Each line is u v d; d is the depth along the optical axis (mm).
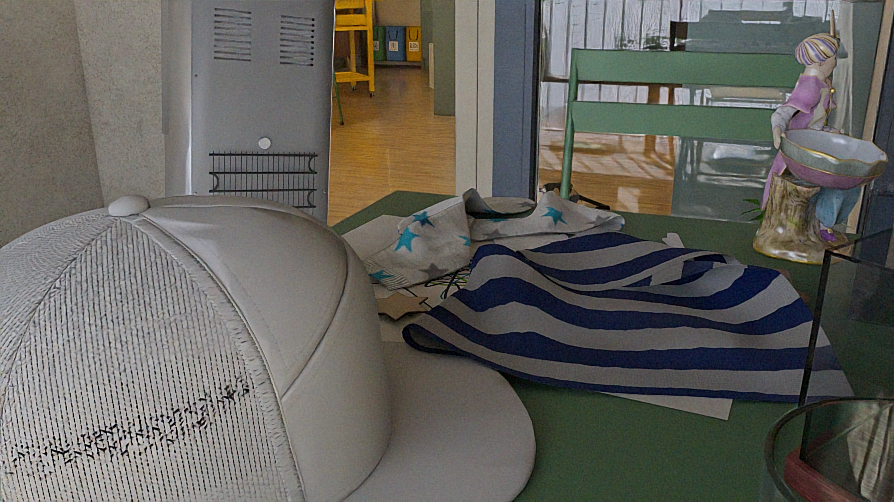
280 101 1621
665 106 1178
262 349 266
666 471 330
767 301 467
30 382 246
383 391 325
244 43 1556
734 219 2738
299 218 321
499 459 329
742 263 579
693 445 348
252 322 266
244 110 1585
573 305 471
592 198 3470
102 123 2449
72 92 2385
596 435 357
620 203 3387
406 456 324
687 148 2727
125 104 2384
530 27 1818
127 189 2494
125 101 2381
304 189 1680
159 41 2255
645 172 3958
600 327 456
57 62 2319
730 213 2737
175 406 253
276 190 1646
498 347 438
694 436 355
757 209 1474
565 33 5779
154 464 252
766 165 2637
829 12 2417
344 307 294
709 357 421
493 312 465
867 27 2387
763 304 468
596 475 327
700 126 1172
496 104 1917
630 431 360
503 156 1952
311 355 278
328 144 1700
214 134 1562
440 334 428
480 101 1936
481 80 1918
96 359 249
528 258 509
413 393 372
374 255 583
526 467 326
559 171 3988
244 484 266
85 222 298
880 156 547
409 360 411
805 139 580
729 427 362
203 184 1571
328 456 287
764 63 1135
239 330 263
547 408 381
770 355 418
